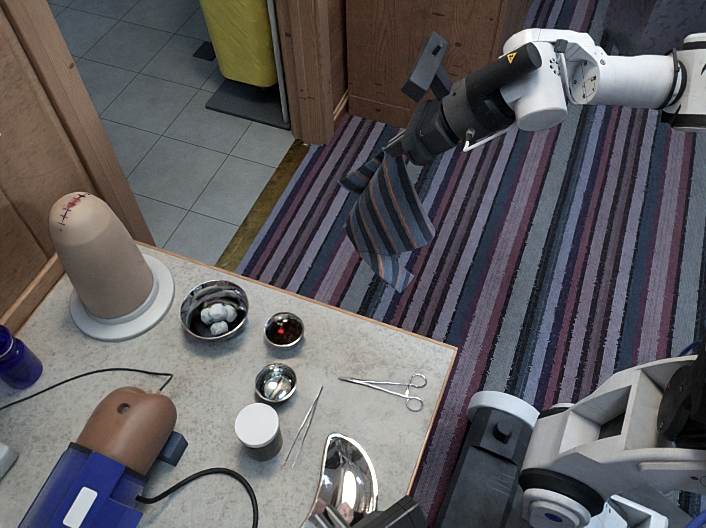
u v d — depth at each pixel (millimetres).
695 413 728
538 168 2368
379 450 1005
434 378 1076
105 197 1259
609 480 985
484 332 1965
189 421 1038
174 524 944
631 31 2652
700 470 770
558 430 1068
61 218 956
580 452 947
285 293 1182
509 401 1620
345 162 2400
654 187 2305
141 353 1112
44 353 1114
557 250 2145
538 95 804
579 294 2041
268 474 986
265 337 1127
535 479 1064
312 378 1079
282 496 966
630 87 850
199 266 1219
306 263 2128
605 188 2305
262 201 2288
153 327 1140
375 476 981
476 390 1853
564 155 2406
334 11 2156
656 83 855
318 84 2217
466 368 1895
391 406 1048
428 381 1073
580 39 838
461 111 875
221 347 1116
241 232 2206
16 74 986
